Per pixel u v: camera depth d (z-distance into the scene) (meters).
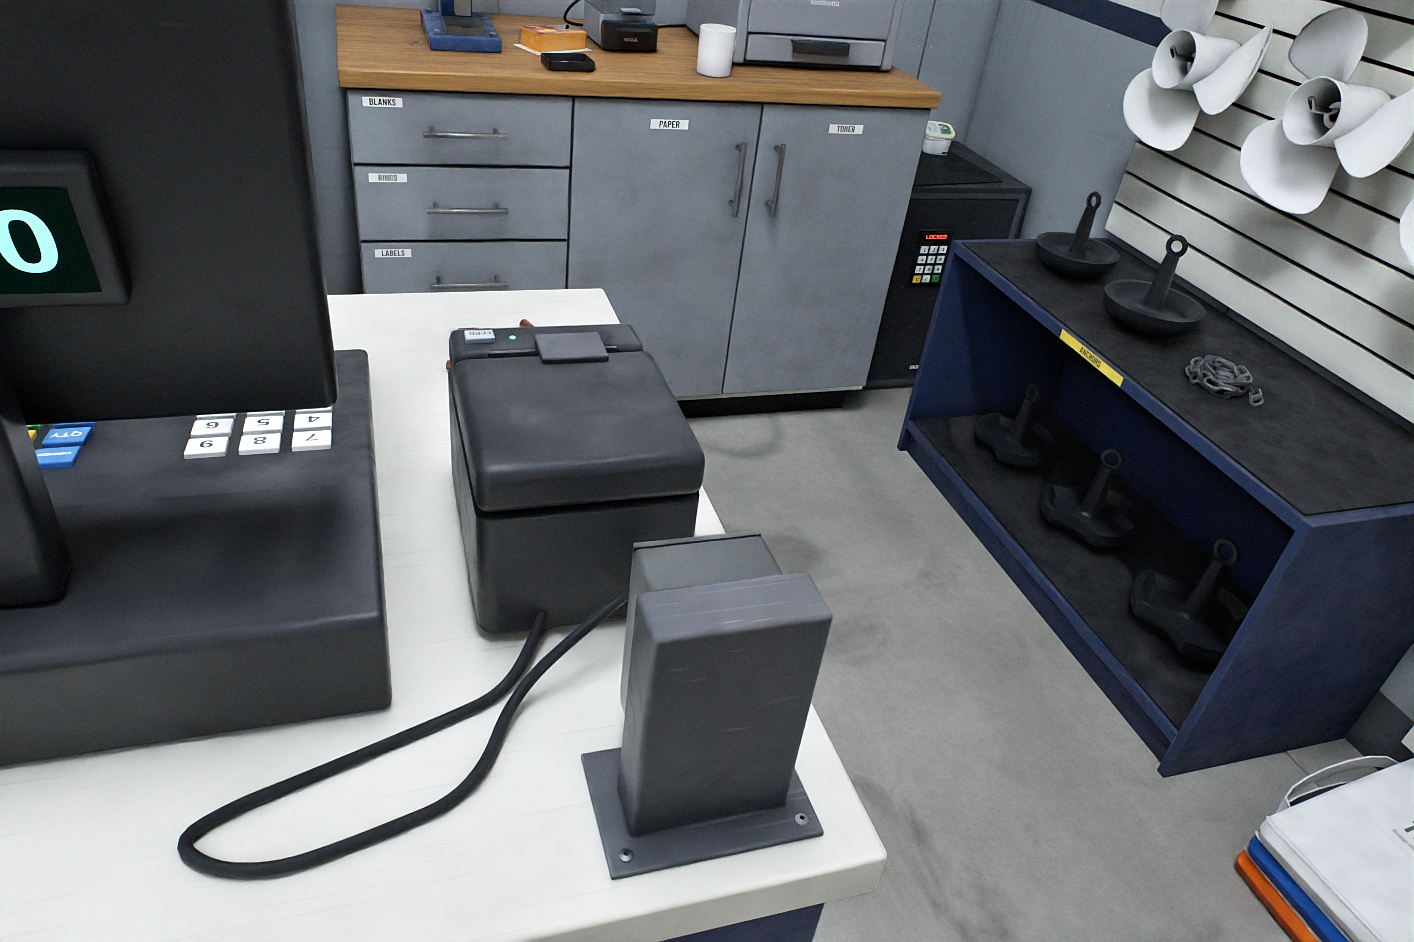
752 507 2.393
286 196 0.458
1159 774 1.845
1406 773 1.649
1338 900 1.482
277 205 0.460
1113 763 1.855
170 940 0.456
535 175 2.116
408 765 0.549
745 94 2.139
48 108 0.402
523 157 2.087
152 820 0.505
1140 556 2.230
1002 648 2.081
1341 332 1.899
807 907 0.594
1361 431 1.766
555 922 0.484
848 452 2.646
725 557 0.505
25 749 0.515
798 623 0.463
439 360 0.919
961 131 3.028
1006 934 1.543
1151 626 2.003
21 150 0.409
